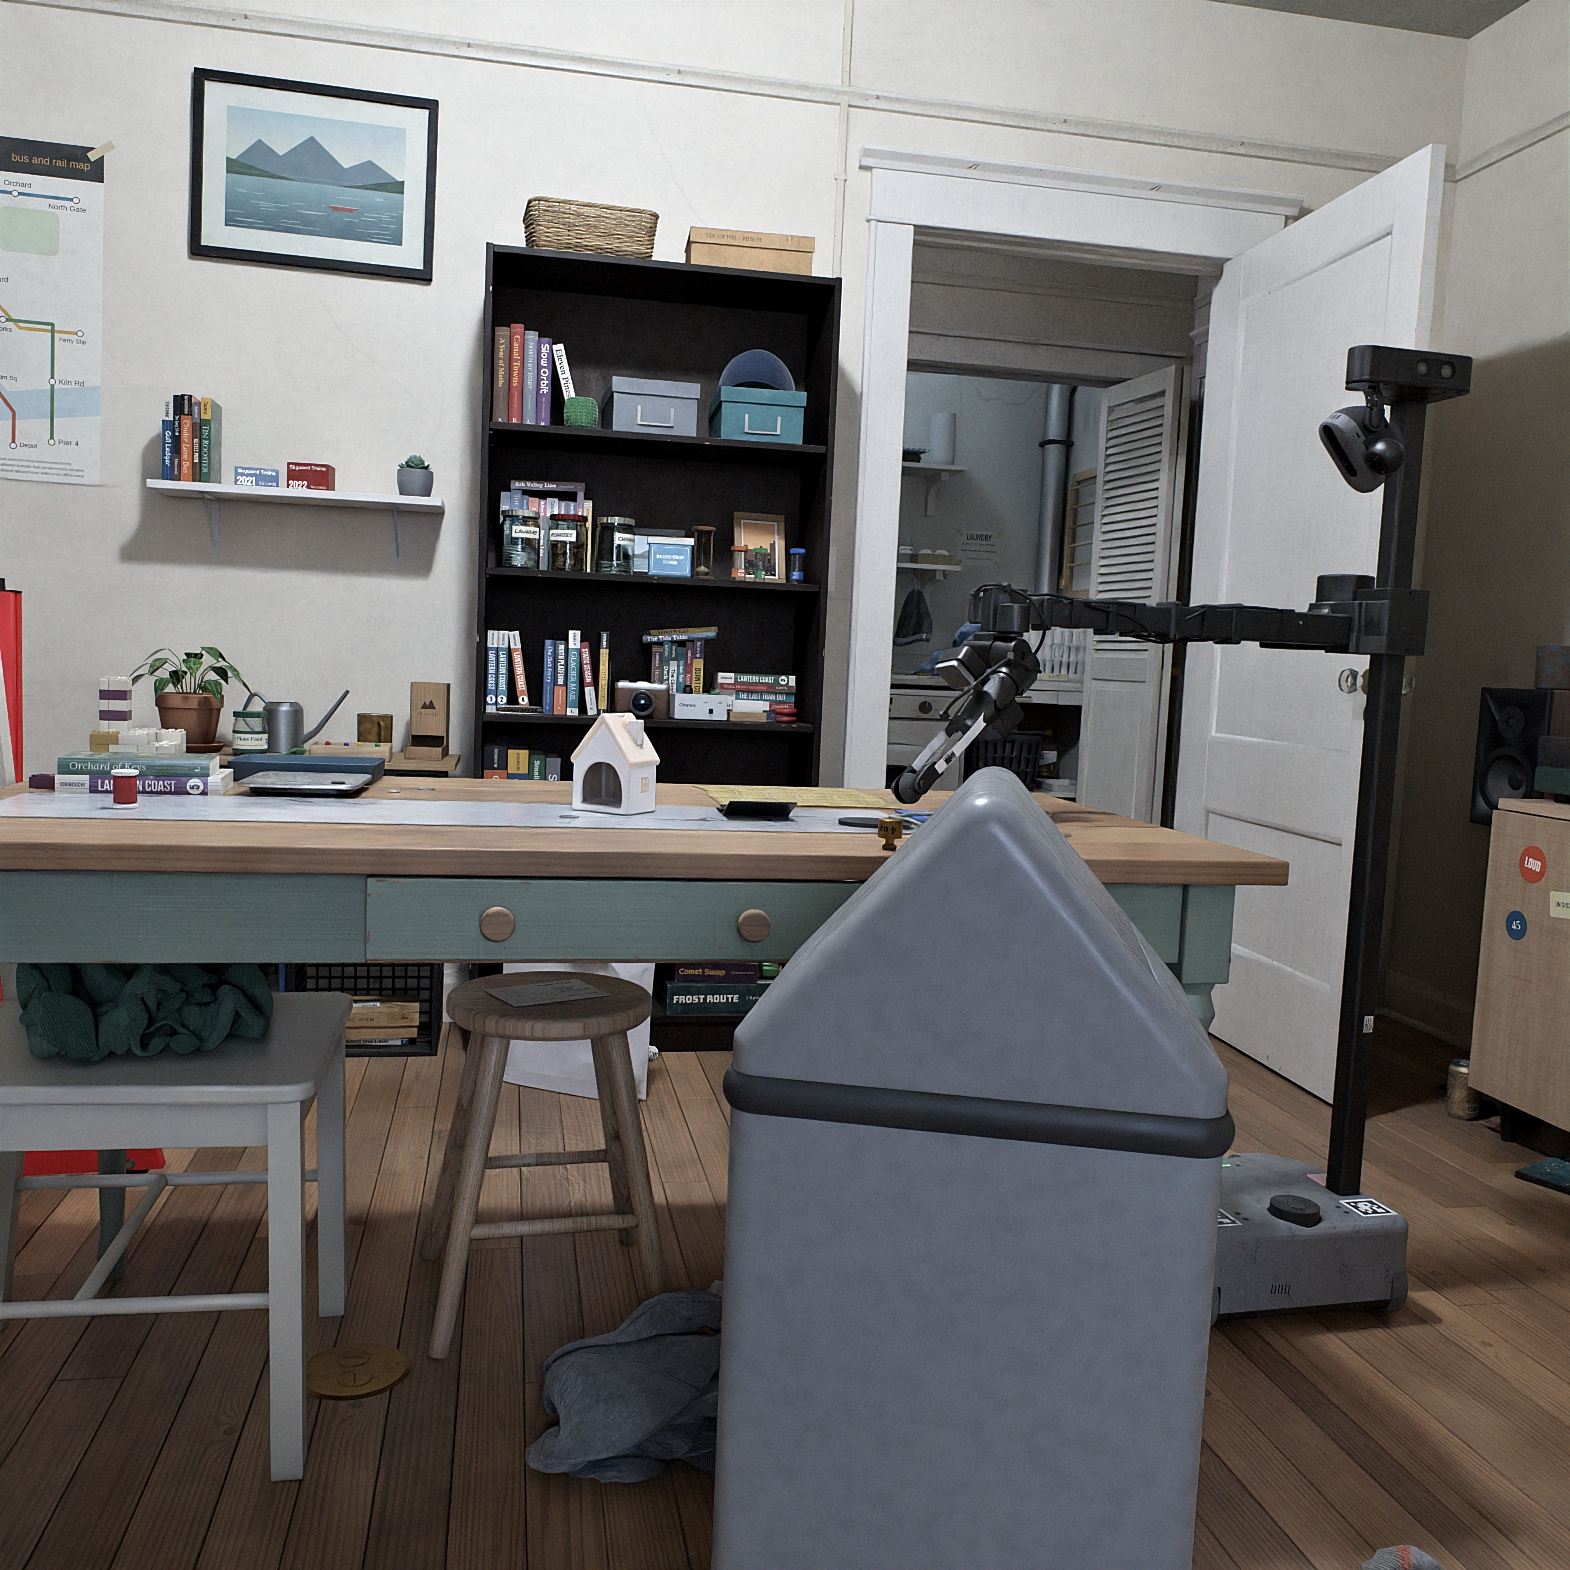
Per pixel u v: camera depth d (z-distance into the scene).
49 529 3.189
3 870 1.337
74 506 3.195
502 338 3.116
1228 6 3.606
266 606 3.297
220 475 3.220
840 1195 1.036
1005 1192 1.014
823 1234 1.040
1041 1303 1.016
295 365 3.256
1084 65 3.548
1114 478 5.164
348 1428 1.648
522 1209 2.313
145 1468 1.551
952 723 1.801
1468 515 3.696
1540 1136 2.927
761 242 3.134
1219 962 1.587
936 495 6.097
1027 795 1.239
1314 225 3.221
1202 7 3.593
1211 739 3.656
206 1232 2.170
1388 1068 3.395
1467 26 3.671
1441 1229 2.401
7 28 3.072
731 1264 1.061
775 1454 1.062
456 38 3.233
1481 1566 1.483
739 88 3.378
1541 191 3.462
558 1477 1.569
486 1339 1.874
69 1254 2.073
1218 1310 1.953
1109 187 3.561
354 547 3.322
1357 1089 2.091
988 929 1.000
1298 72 3.661
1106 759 5.189
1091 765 5.294
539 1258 2.130
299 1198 1.515
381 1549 1.431
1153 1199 0.996
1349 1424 1.755
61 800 1.604
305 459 3.281
